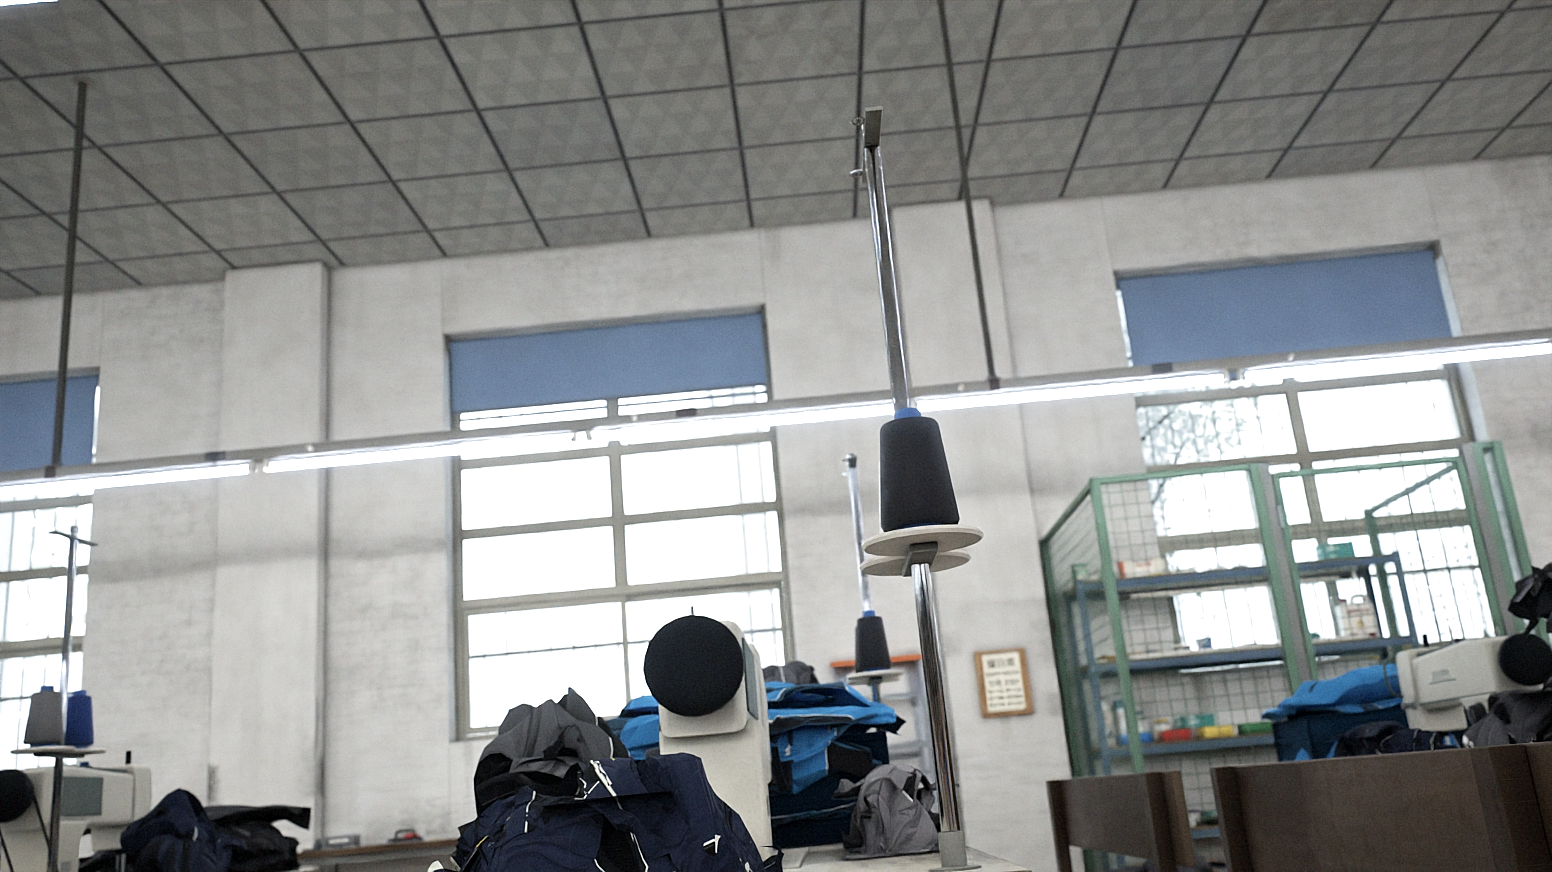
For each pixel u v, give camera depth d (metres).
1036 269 7.381
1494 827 1.078
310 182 6.545
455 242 7.356
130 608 7.049
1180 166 7.214
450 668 6.953
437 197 6.816
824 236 7.486
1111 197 7.483
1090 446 7.088
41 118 5.776
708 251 7.489
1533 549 6.845
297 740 6.703
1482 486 5.506
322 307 7.386
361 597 7.016
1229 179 7.429
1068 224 7.448
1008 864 1.071
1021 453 6.969
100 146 6.044
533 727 1.496
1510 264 7.280
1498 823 1.070
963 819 6.533
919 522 1.065
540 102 6.003
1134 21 5.777
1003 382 4.982
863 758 1.880
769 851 1.356
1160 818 2.276
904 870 1.114
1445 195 7.407
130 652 6.983
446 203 6.890
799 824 1.878
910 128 6.538
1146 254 7.380
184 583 7.075
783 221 7.460
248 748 6.702
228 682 6.799
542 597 7.130
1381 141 7.129
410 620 6.972
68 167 6.202
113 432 7.328
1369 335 7.253
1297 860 1.714
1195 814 6.424
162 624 7.018
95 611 7.052
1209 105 6.573
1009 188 7.297
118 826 2.910
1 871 2.578
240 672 6.810
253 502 7.060
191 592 7.060
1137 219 7.440
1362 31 6.020
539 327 7.457
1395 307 7.292
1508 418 7.041
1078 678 6.734
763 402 4.997
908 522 1.063
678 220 7.329
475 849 1.094
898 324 1.188
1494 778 1.069
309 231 7.068
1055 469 7.061
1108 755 6.244
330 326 7.452
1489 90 6.673
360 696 6.872
